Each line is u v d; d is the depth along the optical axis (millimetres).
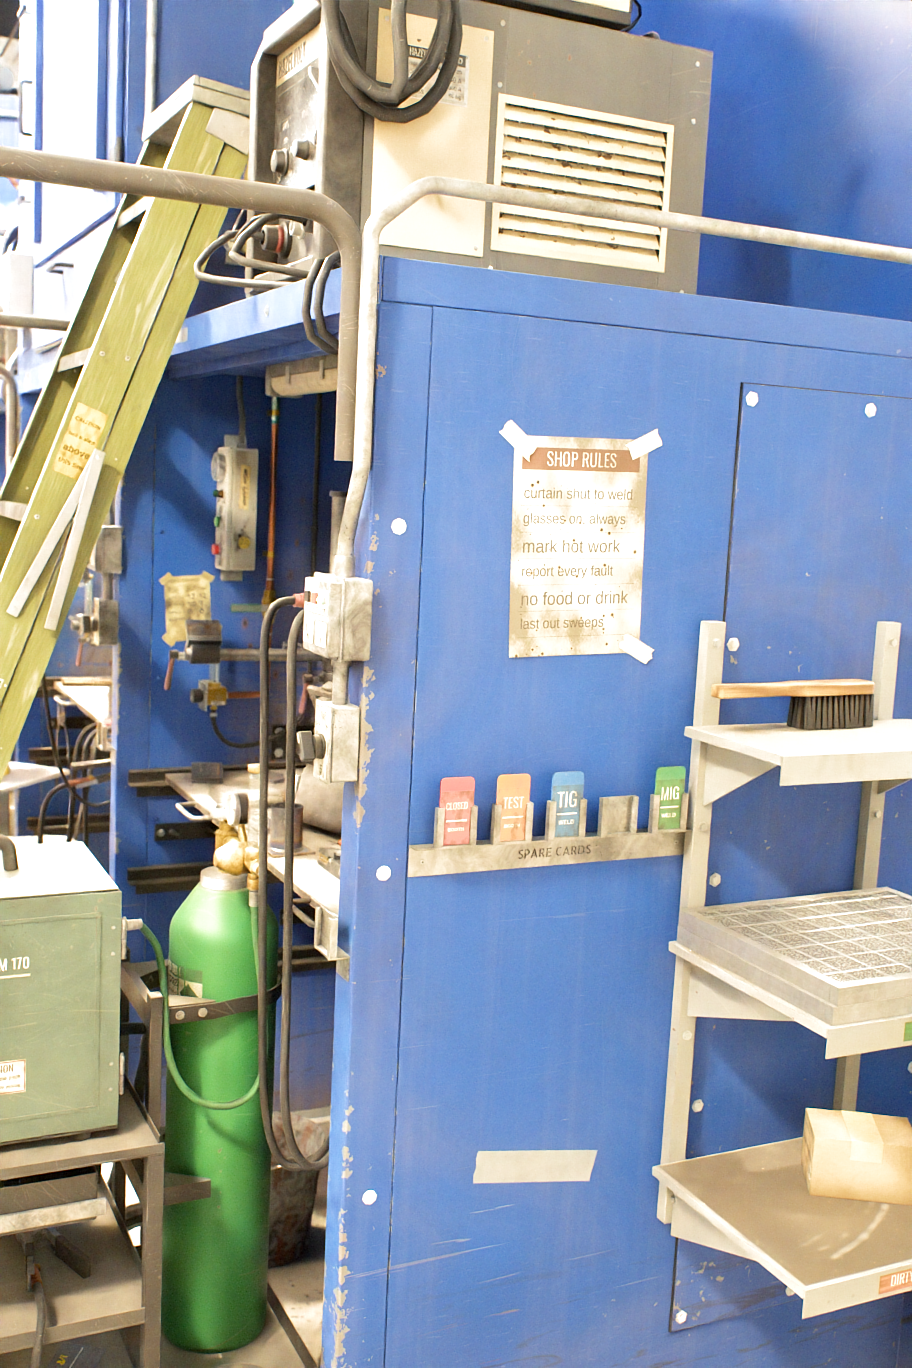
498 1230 2028
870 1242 1910
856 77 2475
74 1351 2299
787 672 2100
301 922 3417
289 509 3263
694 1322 2208
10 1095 2022
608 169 2265
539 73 2177
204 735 3254
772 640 2079
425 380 1788
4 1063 2011
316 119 2166
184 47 3010
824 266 2558
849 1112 2106
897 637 2156
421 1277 1983
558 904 1991
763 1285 2259
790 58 2635
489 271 1805
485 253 2182
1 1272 2201
